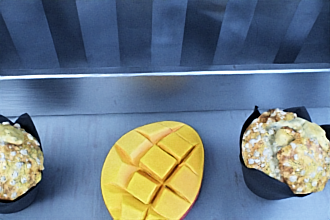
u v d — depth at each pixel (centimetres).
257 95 40.3
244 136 32.4
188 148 35.8
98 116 41.5
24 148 30.2
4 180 28.0
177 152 35.3
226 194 36.6
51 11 38.0
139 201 33.1
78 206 35.4
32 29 39.5
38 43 41.3
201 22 40.0
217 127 41.2
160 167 34.2
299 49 45.5
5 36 39.2
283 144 30.2
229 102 41.2
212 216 35.3
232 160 38.9
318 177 29.7
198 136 37.1
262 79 38.0
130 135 36.7
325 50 44.5
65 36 40.5
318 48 44.6
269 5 38.8
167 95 39.3
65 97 38.6
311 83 39.1
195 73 36.7
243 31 42.1
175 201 32.7
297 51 45.7
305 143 29.8
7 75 35.5
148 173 34.9
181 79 37.2
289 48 44.1
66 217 34.8
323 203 36.4
